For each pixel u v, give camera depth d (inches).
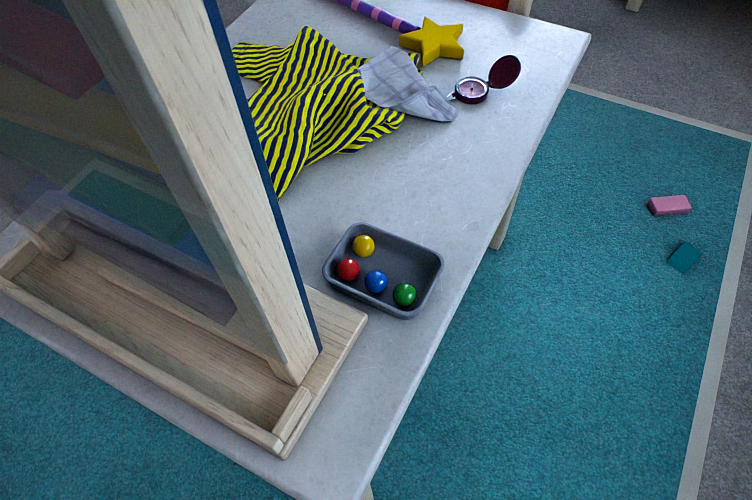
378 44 29.66
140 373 18.88
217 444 17.97
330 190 23.93
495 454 36.01
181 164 8.65
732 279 42.74
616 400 37.70
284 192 23.97
